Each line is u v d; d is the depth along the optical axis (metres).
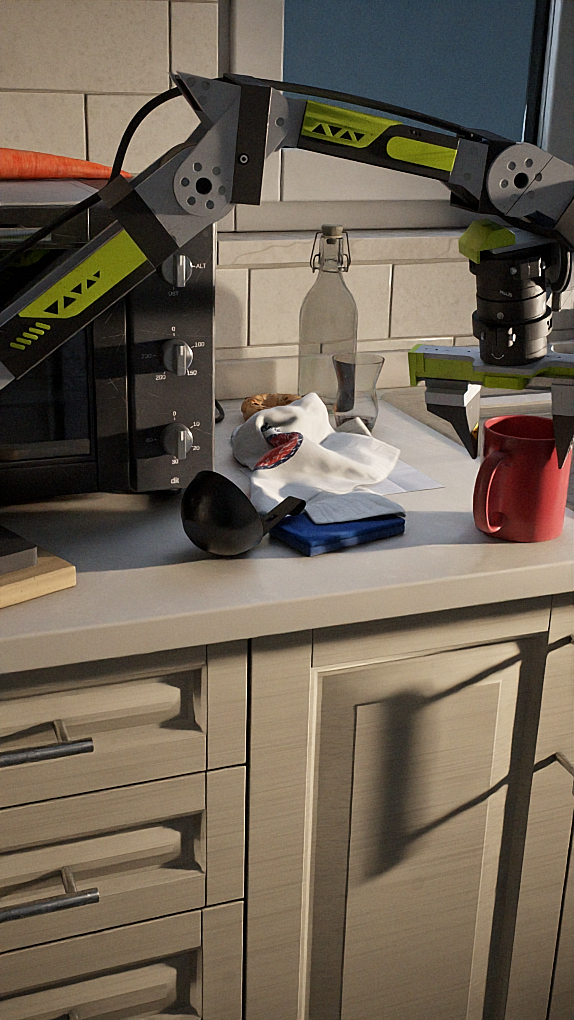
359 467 1.159
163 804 0.961
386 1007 1.136
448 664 1.026
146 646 0.860
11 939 0.953
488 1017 1.204
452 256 1.532
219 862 1.002
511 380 0.938
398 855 1.074
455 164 0.858
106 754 0.925
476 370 0.952
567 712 1.088
